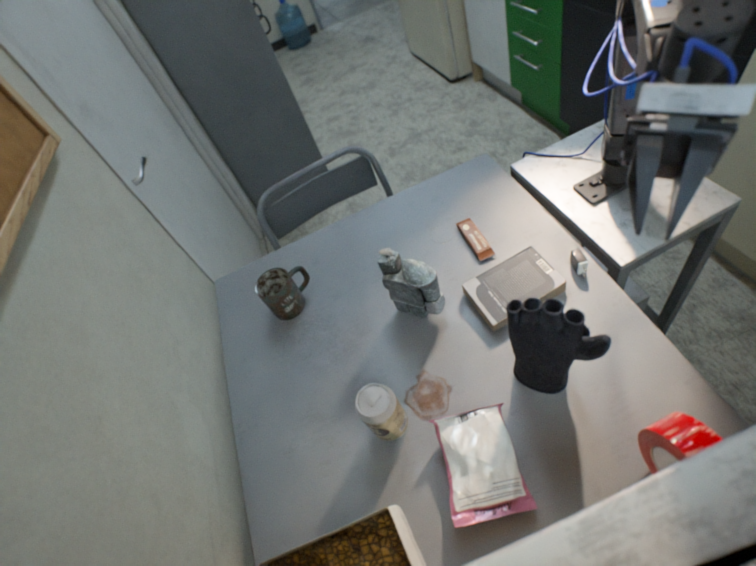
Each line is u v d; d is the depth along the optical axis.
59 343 0.510
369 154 1.217
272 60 1.768
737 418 0.548
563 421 0.631
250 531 0.679
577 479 0.574
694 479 0.331
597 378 0.651
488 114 2.385
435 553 0.577
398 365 0.788
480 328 0.779
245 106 1.880
